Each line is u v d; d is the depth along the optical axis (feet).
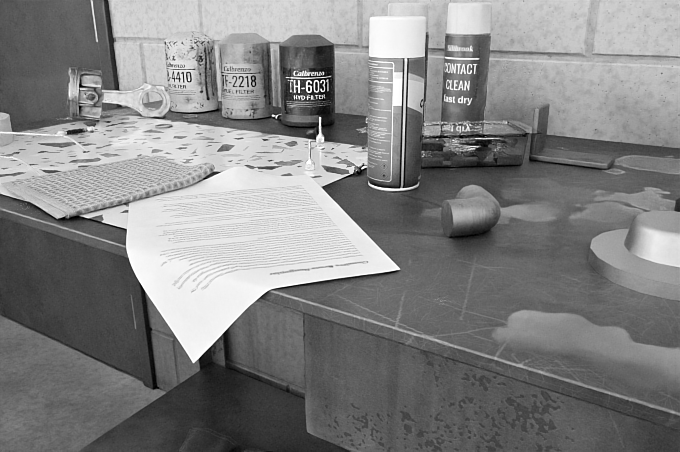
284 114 3.464
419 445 1.522
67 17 5.106
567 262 1.644
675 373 1.152
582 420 1.260
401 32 2.070
